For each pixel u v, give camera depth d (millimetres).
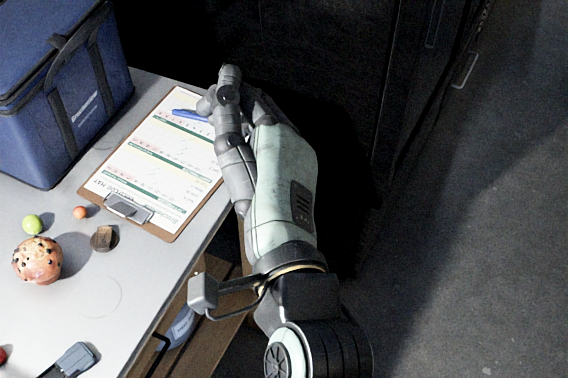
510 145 2160
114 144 1183
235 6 1223
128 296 1054
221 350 1681
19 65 959
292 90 1361
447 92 2070
